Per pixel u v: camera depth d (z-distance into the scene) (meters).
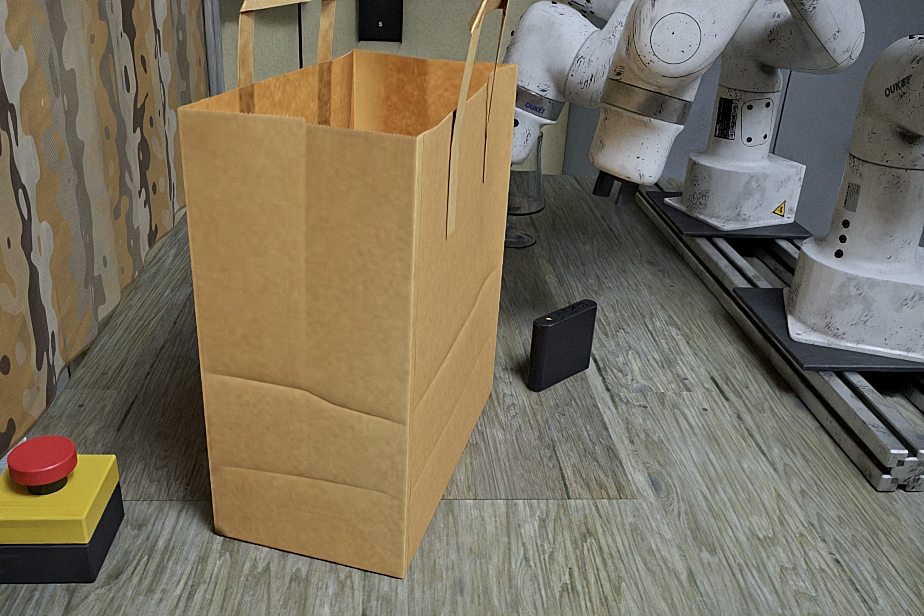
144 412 0.726
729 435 0.741
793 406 0.792
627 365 0.849
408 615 0.533
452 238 0.542
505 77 0.659
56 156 0.739
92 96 0.826
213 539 0.587
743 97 1.074
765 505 0.653
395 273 0.470
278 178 0.474
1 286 0.636
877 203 0.769
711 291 1.027
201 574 0.556
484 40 1.921
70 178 0.767
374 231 0.465
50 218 0.739
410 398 0.503
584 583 0.566
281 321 0.507
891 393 0.825
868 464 0.688
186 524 0.599
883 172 0.758
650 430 0.742
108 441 0.684
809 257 0.817
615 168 0.724
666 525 0.625
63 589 0.538
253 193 0.479
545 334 0.764
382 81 0.694
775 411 0.782
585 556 0.590
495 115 0.657
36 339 0.698
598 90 0.820
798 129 1.633
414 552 0.578
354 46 1.902
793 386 0.817
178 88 1.183
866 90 0.763
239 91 0.526
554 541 0.603
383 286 0.476
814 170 1.673
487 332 0.733
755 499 0.660
